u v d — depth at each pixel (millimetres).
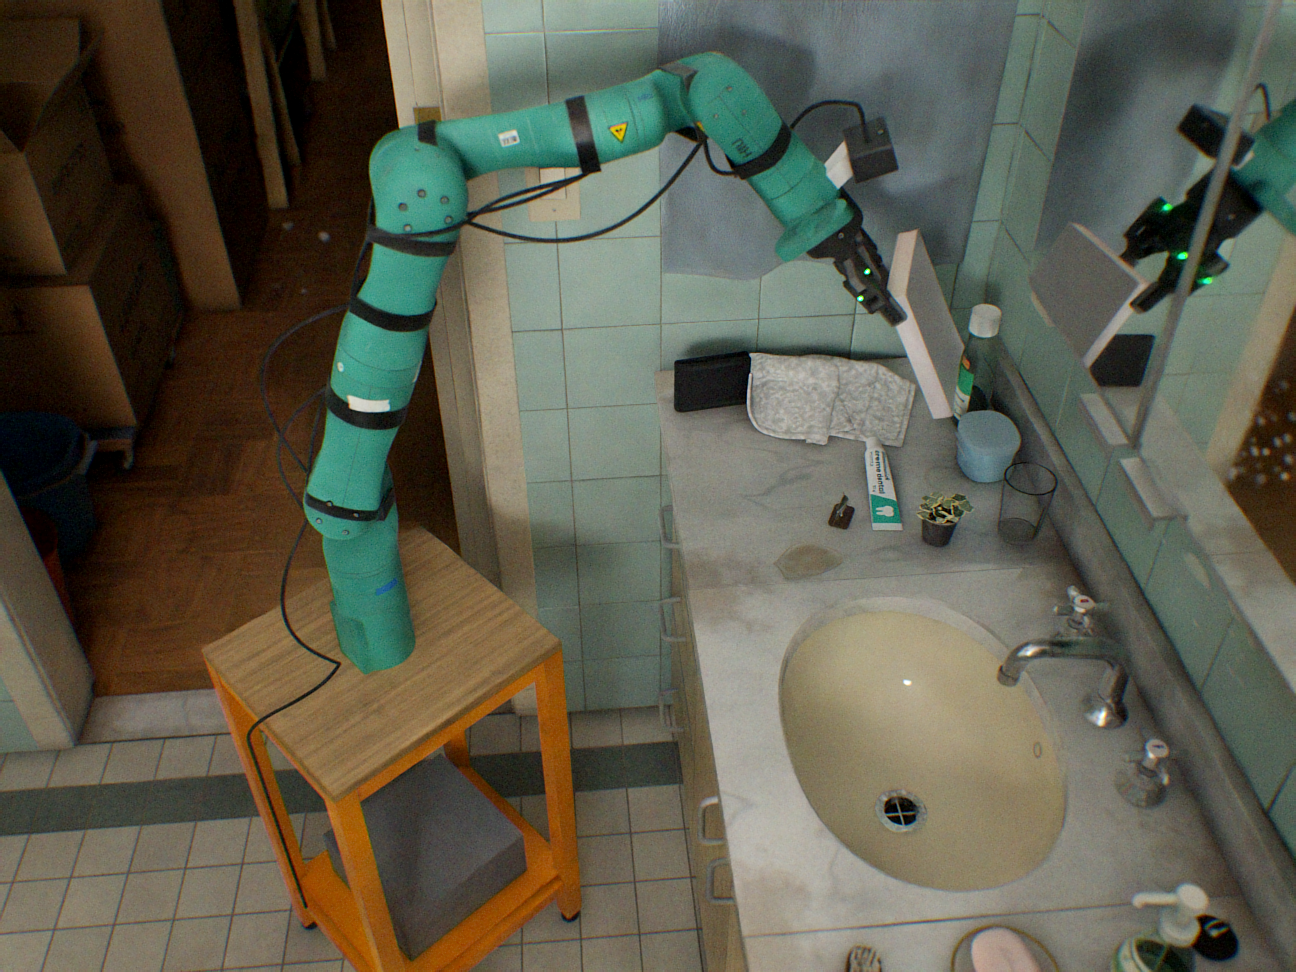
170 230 3431
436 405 3241
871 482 1664
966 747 1517
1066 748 1335
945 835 1438
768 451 1740
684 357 1910
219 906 2112
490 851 1909
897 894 1199
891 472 1703
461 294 1964
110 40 3084
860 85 1574
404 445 3108
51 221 2654
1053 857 1230
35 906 2113
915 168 1637
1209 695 1280
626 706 2442
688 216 1670
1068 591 1440
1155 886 1205
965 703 1533
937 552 1577
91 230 2863
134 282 3002
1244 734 1216
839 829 1438
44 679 2257
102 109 3195
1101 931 1168
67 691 2341
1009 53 1640
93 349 2805
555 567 2177
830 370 1801
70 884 2146
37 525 2551
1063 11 1539
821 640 1533
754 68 1536
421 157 1157
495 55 1579
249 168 3813
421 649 1641
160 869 2169
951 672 1544
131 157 3285
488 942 1915
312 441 1419
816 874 1216
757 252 1697
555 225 1745
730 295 1845
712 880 1425
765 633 1468
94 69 3127
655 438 2009
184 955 2042
